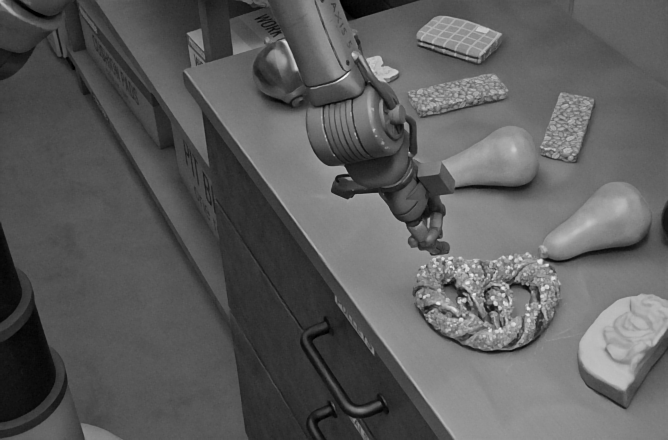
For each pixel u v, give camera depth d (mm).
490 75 1347
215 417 2051
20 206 2546
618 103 1316
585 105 1291
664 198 1180
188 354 2174
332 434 1365
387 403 1120
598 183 1203
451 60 1402
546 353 1018
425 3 1514
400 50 1424
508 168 1163
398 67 1394
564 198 1186
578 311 1057
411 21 1478
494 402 976
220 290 2111
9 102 2874
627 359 954
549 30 1448
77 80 2942
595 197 1102
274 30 1928
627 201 1081
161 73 2016
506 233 1146
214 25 1562
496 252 1125
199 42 1907
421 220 916
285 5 778
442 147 1263
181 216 2283
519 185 1184
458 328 1014
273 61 1293
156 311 2268
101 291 2320
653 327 969
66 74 2967
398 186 882
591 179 1209
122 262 2386
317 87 810
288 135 1292
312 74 804
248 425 1862
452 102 1308
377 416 1167
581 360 977
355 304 1078
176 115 1913
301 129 1300
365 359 1139
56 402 1328
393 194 892
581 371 984
